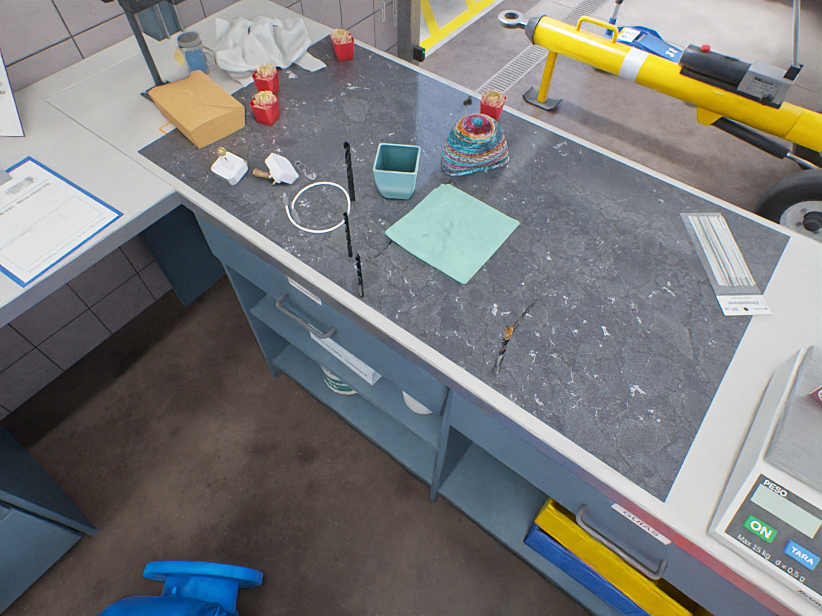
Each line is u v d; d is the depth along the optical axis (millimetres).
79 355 1910
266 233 1048
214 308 2053
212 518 1610
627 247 1034
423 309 946
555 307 950
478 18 3338
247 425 1780
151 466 1699
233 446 1738
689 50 2199
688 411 837
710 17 3360
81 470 1691
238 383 1869
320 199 1104
